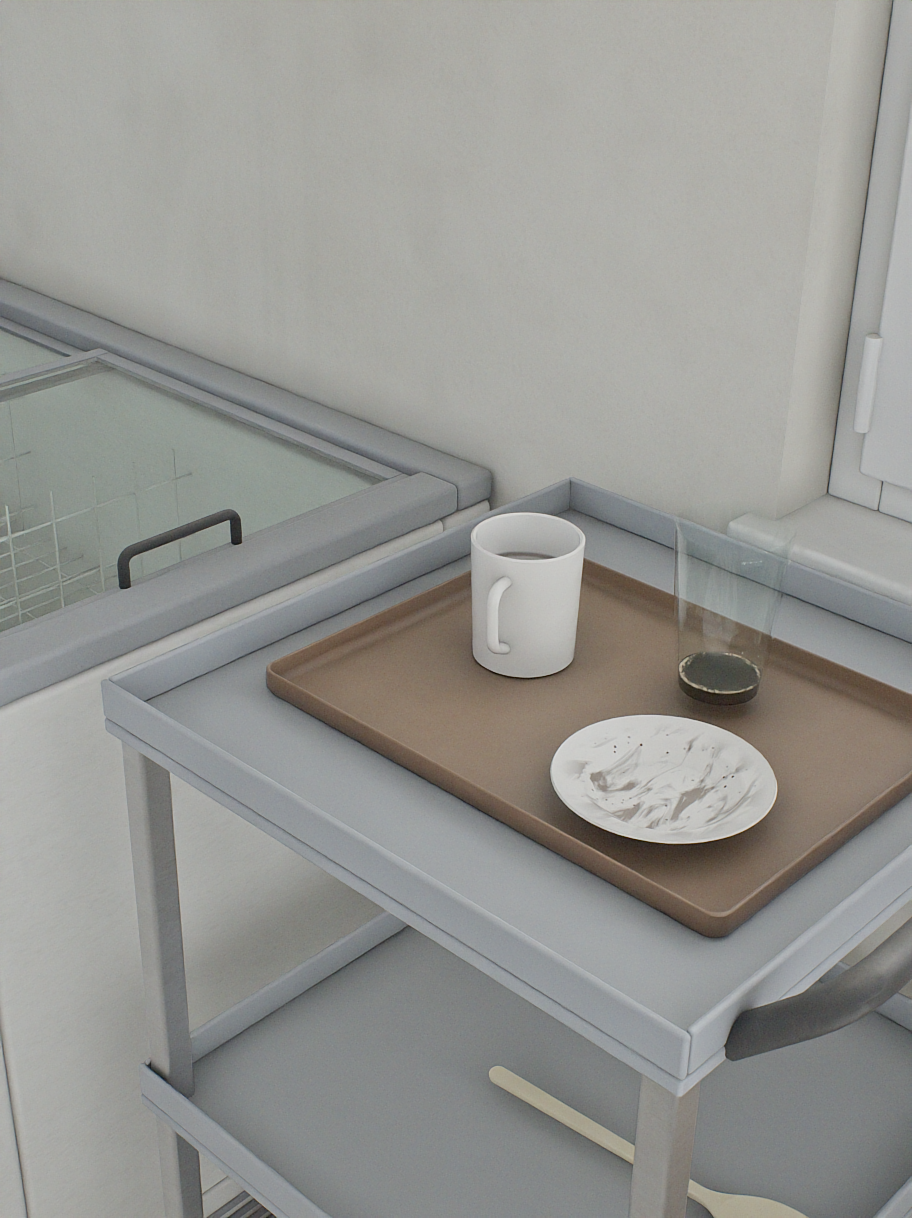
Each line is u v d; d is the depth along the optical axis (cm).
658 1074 87.2
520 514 123.2
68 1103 146.5
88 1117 149.1
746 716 117.2
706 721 116.6
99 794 136.6
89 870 138.7
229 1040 138.1
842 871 102.2
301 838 103.6
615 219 140.5
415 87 151.3
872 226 132.4
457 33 145.7
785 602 133.0
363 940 147.0
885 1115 132.0
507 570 116.9
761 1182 125.8
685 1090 86.8
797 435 137.3
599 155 139.4
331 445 167.2
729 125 129.7
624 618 129.6
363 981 144.8
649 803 106.8
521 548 124.4
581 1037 139.2
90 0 180.1
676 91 132.0
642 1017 86.6
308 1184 124.8
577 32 136.8
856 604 129.6
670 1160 90.3
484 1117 131.1
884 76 127.5
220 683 120.5
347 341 169.5
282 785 109.2
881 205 131.3
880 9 124.6
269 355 179.1
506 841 104.3
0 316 203.9
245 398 175.9
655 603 130.8
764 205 129.9
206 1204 166.4
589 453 151.5
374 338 166.5
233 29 165.8
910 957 84.8
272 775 110.2
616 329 144.4
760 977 89.1
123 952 145.1
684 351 140.1
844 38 122.4
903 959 84.5
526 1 139.3
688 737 111.7
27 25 189.7
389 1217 122.2
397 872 97.6
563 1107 129.8
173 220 182.9
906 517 139.3
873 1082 135.2
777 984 90.9
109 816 138.3
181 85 174.3
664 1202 91.8
